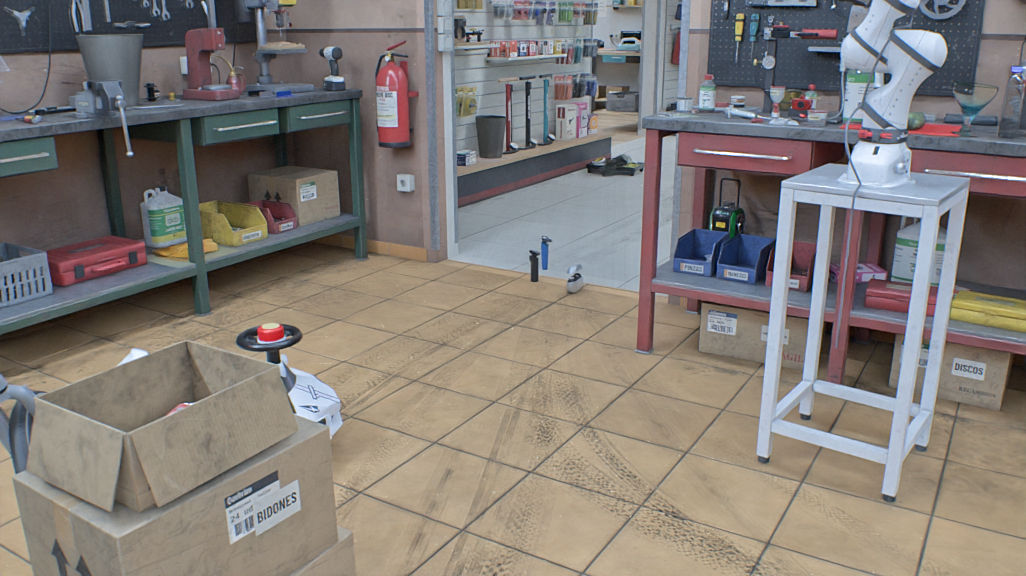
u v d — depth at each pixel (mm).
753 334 3155
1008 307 2640
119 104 3064
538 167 6655
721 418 2727
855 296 2967
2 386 1690
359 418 2739
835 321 2840
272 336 2368
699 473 2394
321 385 2518
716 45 3408
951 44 2962
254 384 1385
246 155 4552
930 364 2418
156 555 1230
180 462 1249
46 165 2975
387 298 3932
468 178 5850
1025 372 3058
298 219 4264
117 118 3177
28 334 3477
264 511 1399
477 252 4704
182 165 3499
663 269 3299
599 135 7489
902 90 2110
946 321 2364
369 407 2816
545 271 4343
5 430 1730
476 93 6284
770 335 2333
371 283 4153
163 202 3846
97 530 1196
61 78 3603
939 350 2393
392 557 2021
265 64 4225
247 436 1354
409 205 4493
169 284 4149
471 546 2064
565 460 2471
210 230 3945
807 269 3203
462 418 2737
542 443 2572
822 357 3216
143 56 3927
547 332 3492
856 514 2182
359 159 4400
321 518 1521
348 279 4219
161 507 1244
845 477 2363
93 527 1201
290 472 1437
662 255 4631
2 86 3393
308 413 2360
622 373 3082
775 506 2225
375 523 2160
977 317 2679
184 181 3519
